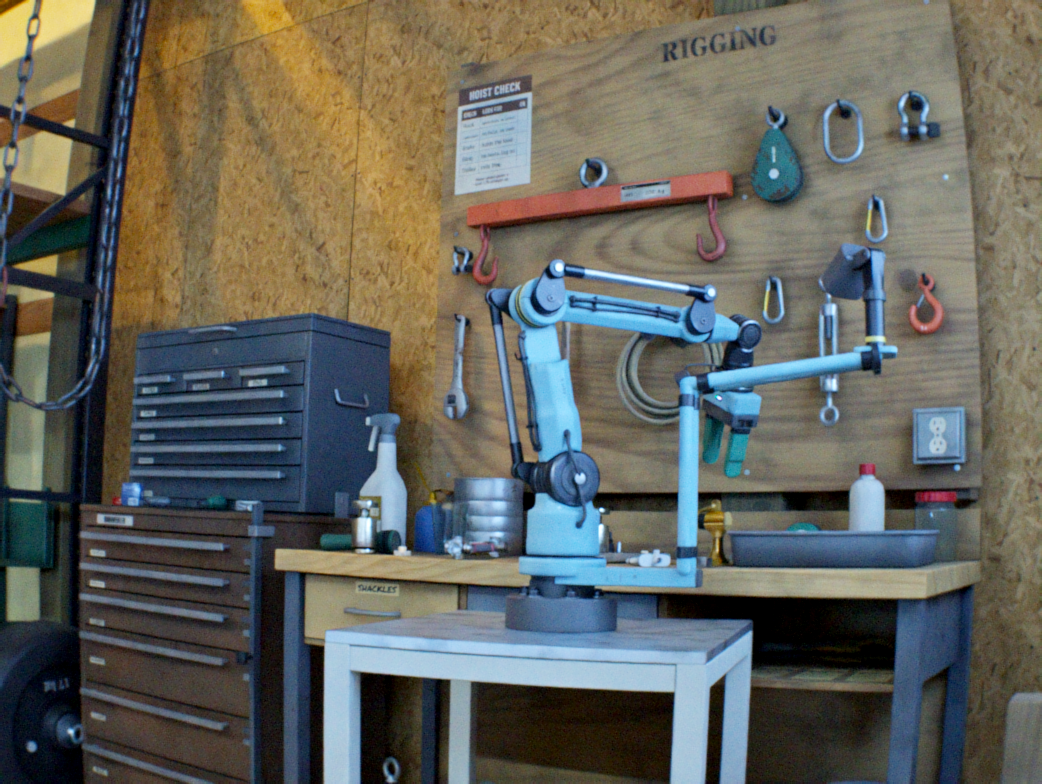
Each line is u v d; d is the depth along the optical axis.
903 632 1.636
